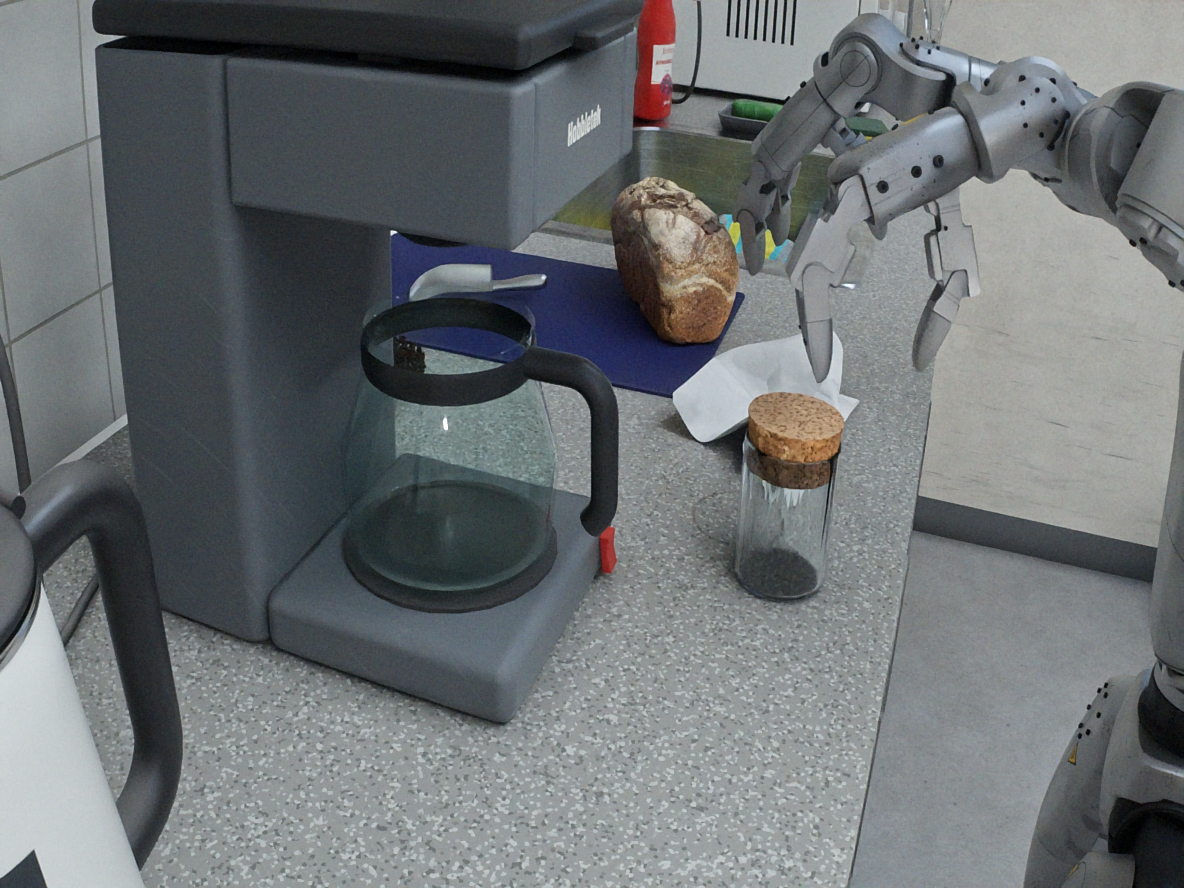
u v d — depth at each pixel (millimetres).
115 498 401
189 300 586
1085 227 2292
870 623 709
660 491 834
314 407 672
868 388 998
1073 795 1009
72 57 755
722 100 1932
